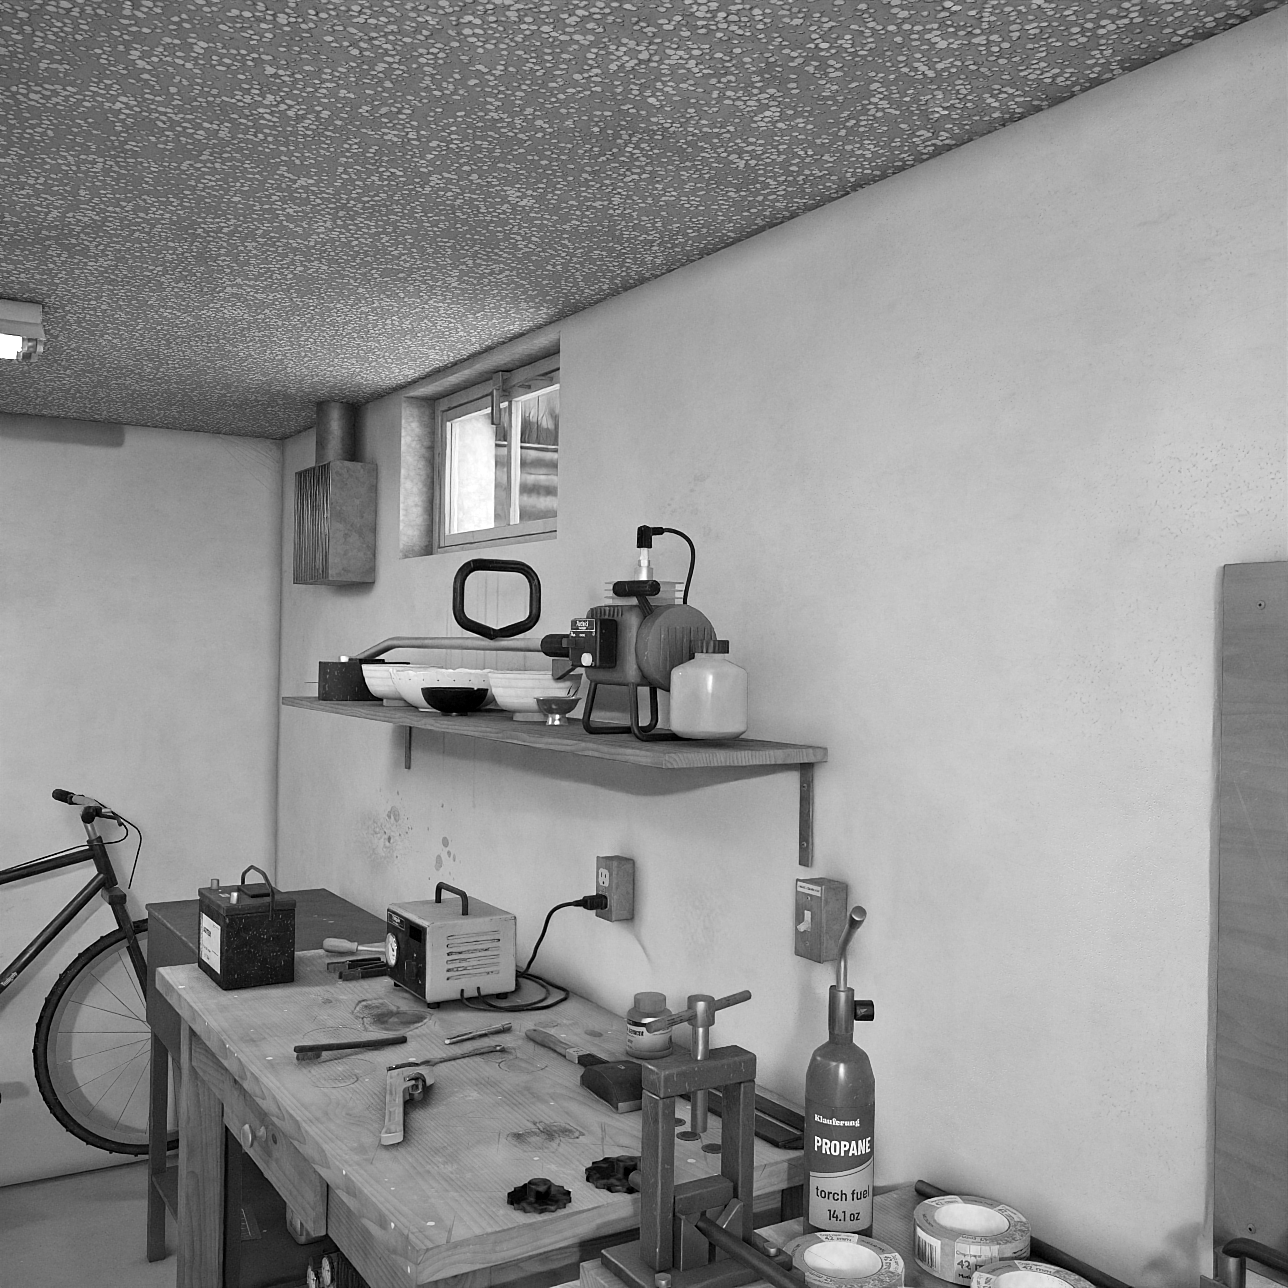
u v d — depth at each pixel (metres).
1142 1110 1.321
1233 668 1.220
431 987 2.199
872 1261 1.298
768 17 1.250
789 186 1.707
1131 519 1.344
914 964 1.604
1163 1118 1.300
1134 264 1.346
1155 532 1.319
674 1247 1.164
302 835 3.732
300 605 3.785
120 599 3.719
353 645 3.386
